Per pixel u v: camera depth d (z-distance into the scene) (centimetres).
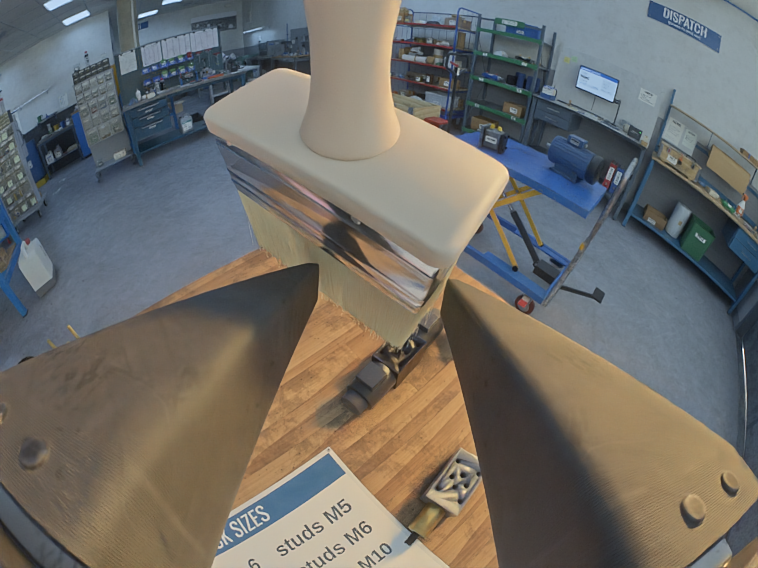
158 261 186.3
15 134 160.7
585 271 198.2
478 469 31.3
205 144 355.7
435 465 35.3
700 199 196.2
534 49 267.8
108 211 240.2
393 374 40.4
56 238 210.3
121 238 206.0
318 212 7.8
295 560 25.6
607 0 156.6
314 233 9.0
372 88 5.1
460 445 37.2
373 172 6.3
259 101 7.4
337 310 52.8
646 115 207.0
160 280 173.4
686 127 173.1
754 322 131.8
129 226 218.3
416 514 30.8
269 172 7.7
